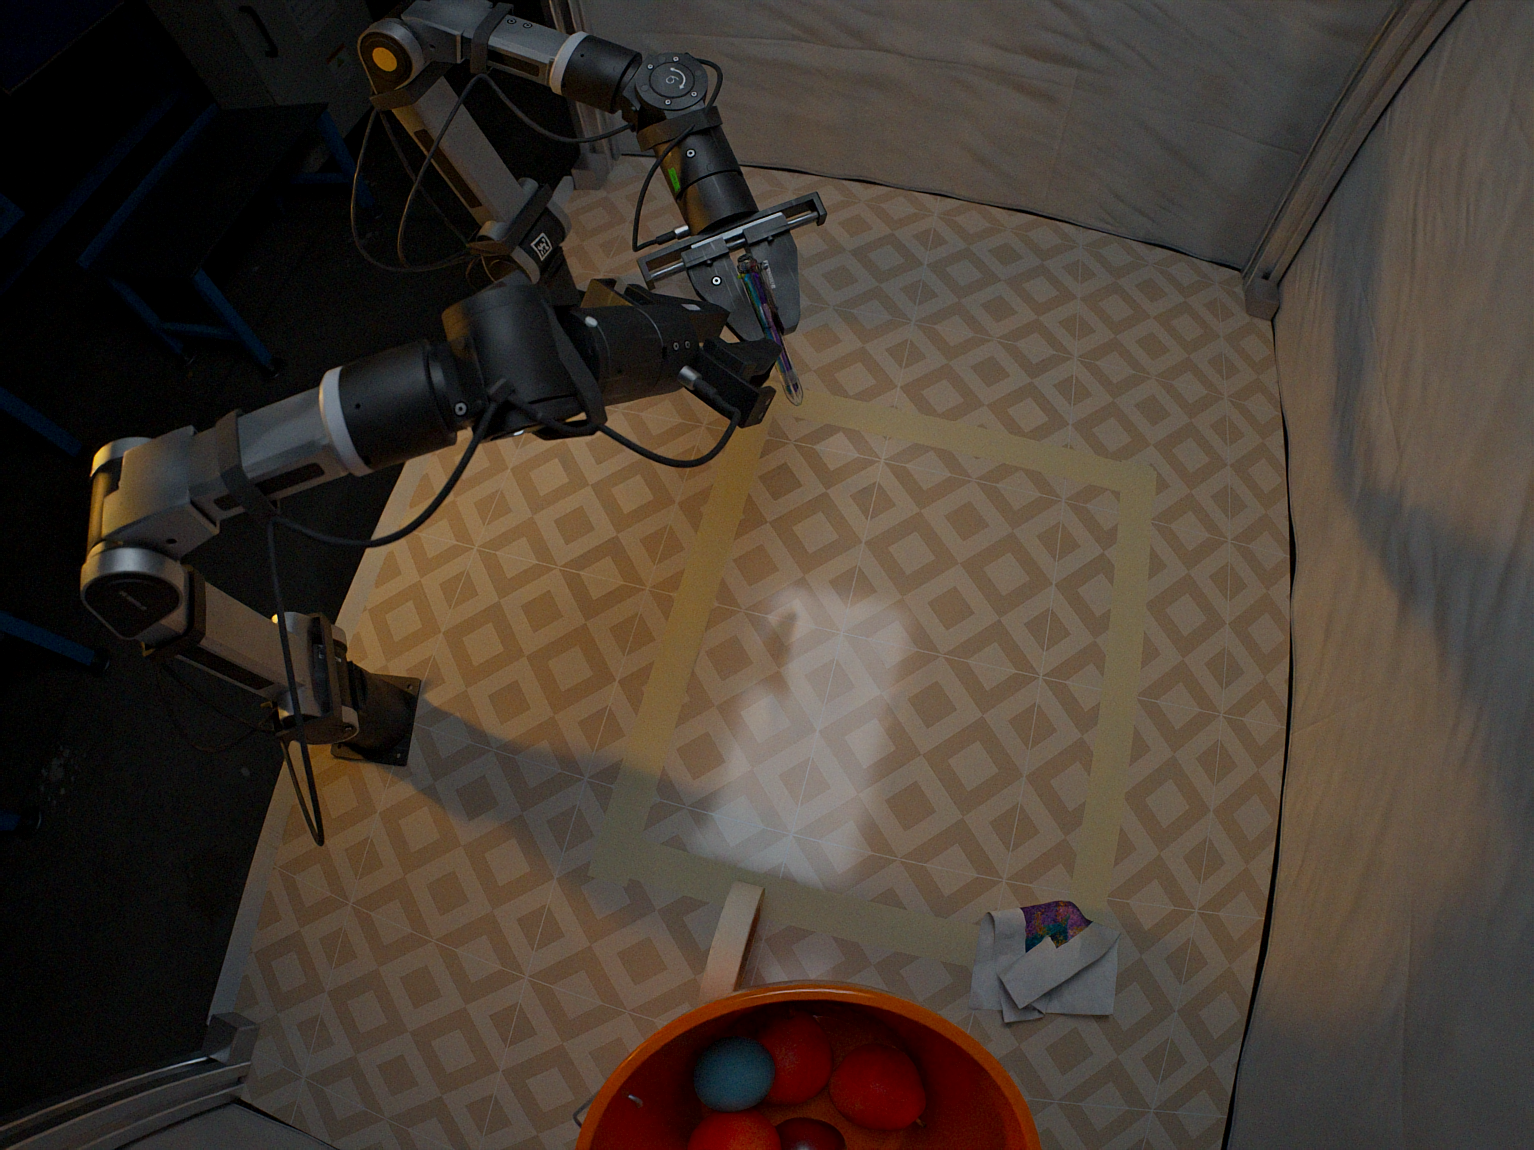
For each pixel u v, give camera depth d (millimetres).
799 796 709
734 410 474
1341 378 709
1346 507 675
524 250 794
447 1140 586
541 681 761
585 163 1006
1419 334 557
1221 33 655
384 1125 590
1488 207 480
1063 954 603
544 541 820
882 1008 393
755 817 703
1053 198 949
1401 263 592
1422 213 559
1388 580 572
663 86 560
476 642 780
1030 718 726
